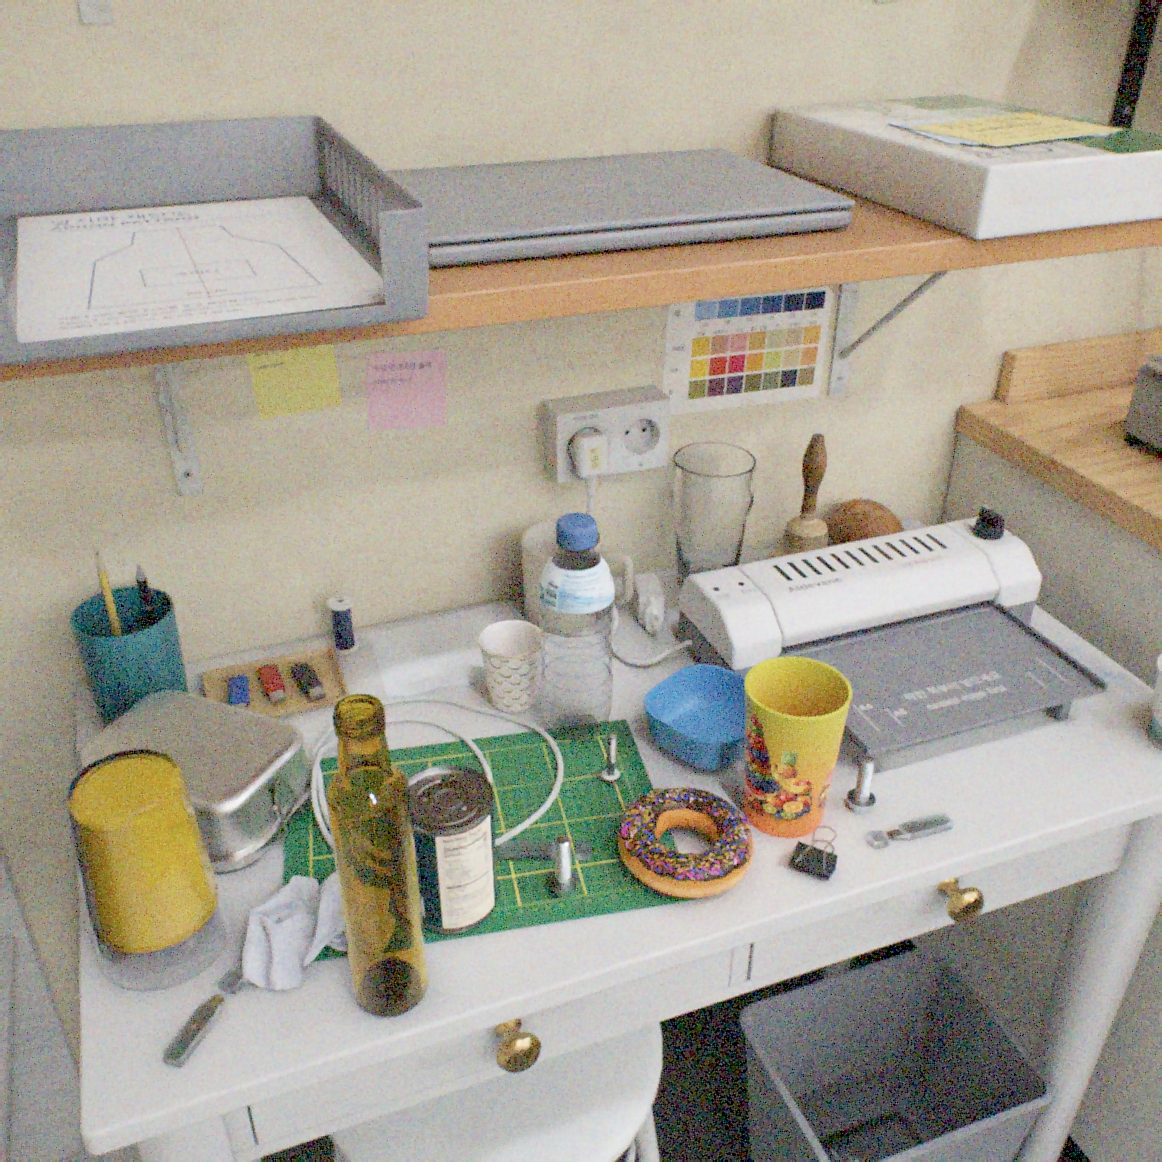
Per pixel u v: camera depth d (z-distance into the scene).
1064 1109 1.242
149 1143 0.742
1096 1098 1.330
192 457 1.014
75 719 1.100
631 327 1.116
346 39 0.902
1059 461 1.186
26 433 0.957
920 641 1.073
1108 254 1.294
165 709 0.939
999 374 1.321
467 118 0.964
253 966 0.782
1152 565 1.103
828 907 0.852
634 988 0.875
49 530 1.003
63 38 0.834
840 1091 1.431
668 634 1.154
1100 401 1.325
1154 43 1.181
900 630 1.092
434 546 1.154
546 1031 0.860
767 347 1.185
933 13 1.074
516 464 1.143
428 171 0.934
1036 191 0.838
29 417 0.951
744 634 1.027
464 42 0.935
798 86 1.060
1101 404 1.318
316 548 1.106
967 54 1.108
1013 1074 1.275
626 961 0.798
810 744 0.846
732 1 0.999
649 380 1.153
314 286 0.702
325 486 1.079
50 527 1.002
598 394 1.133
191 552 1.061
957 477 1.353
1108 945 1.094
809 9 1.028
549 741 0.995
